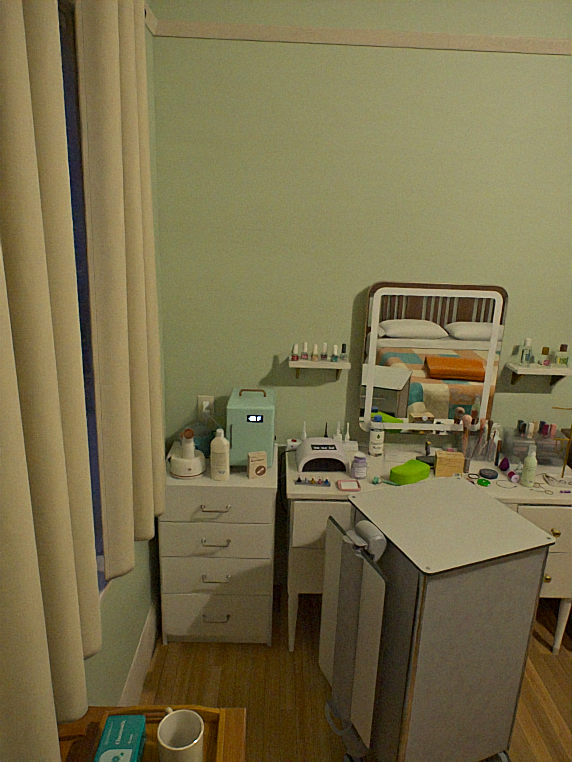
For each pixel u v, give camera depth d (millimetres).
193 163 2149
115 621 1748
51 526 842
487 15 2021
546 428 2311
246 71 2059
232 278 2282
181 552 2154
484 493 1823
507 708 1740
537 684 2179
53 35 772
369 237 2244
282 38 2017
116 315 1174
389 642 1625
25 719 782
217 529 2127
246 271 2274
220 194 2184
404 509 1704
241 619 2252
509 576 1556
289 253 2257
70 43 1254
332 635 1751
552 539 1572
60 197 832
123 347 1203
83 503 994
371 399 2380
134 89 1185
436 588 1454
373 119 2116
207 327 2340
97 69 1042
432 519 1653
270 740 1906
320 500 2072
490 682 1666
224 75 2061
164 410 2428
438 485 1867
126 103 1178
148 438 1417
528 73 2080
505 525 1635
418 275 2293
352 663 1619
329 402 2450
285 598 2614
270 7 2000
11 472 688
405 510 1699
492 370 2352
